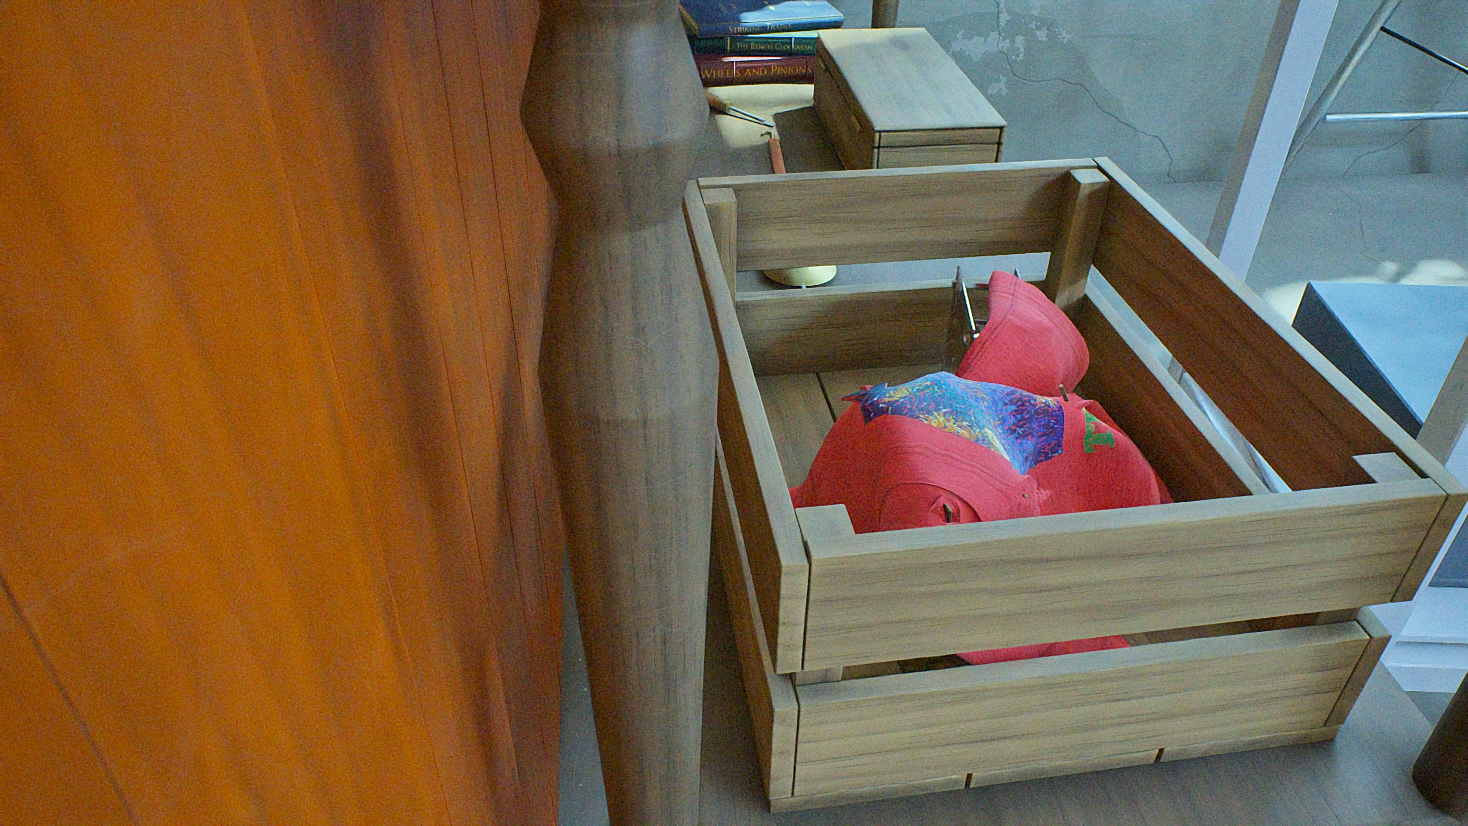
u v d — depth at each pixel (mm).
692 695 393
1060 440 578
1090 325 756
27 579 126
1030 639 460
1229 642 496
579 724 908
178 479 169
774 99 1291
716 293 578
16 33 130
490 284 595
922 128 992
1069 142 1767
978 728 493
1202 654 490
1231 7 1664
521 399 733
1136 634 589
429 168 421
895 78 1093
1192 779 528
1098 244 735
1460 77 1784
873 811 511
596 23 244
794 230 719
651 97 253
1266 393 564
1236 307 584
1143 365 688
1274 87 835
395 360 337
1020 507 483
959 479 487
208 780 174
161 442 164
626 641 359
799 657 443
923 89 1068
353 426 281
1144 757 530
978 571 430
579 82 250
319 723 235
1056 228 748
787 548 418
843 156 1123
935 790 518
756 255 725
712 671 578
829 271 927
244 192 207
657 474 313
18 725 121
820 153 1159
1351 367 829
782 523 429
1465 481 617
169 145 174
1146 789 523
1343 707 531
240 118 208
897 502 498
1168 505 439
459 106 513
